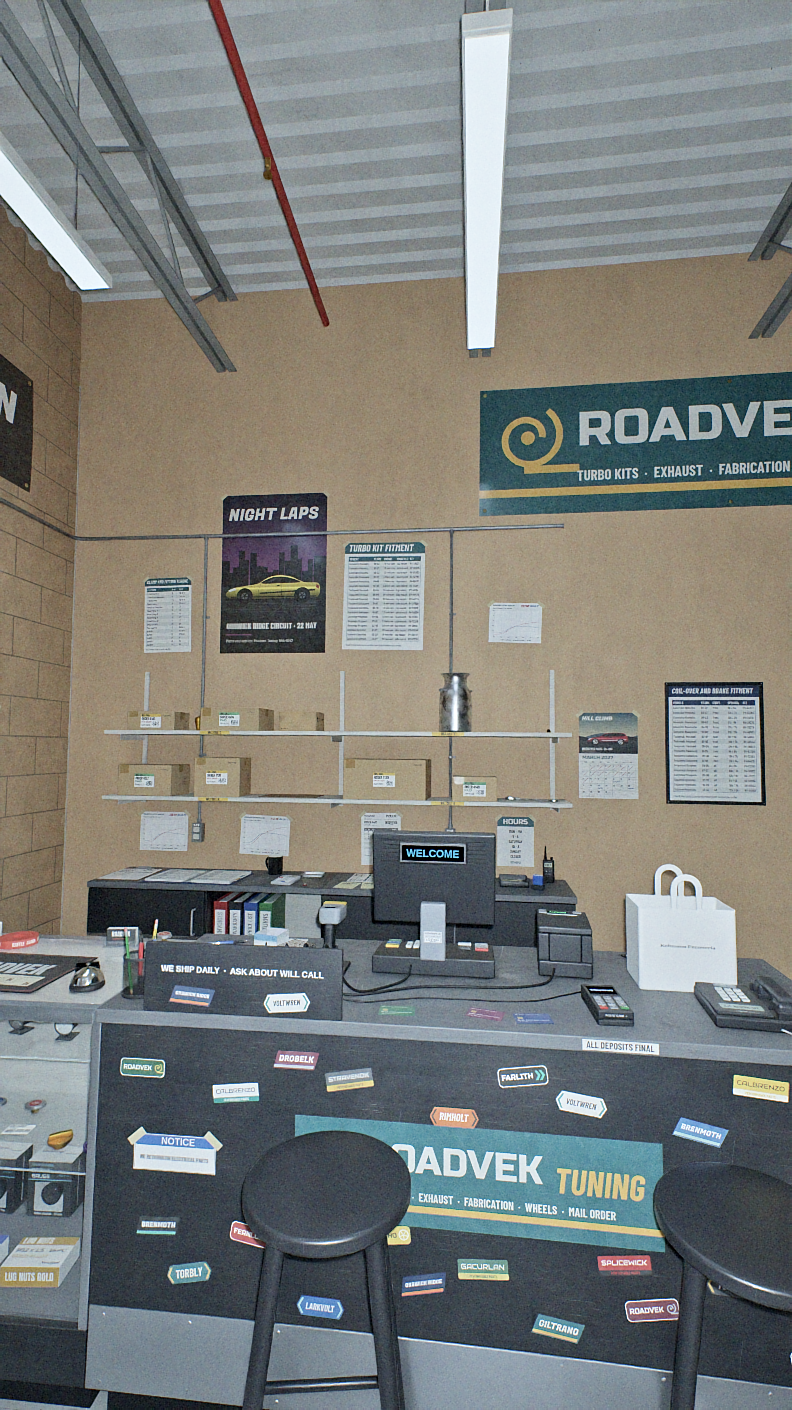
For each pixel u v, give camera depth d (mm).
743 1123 1424
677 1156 1435
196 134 2886
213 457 3781
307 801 3277
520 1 2385
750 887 3320
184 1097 1567
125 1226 1566
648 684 3431
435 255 3532
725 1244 1140
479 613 3554
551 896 3029
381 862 1850
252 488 3744
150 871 3530
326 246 3458
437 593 3587
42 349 3572
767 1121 1419
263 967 1538
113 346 3891
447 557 3592
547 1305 1449
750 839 3332
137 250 2892
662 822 3385
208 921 3256
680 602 3436
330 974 1520
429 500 3621
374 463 3669
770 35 2479
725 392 3464
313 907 3556
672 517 3465
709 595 3421
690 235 3386
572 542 3518
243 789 3422
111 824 3728
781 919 3295
